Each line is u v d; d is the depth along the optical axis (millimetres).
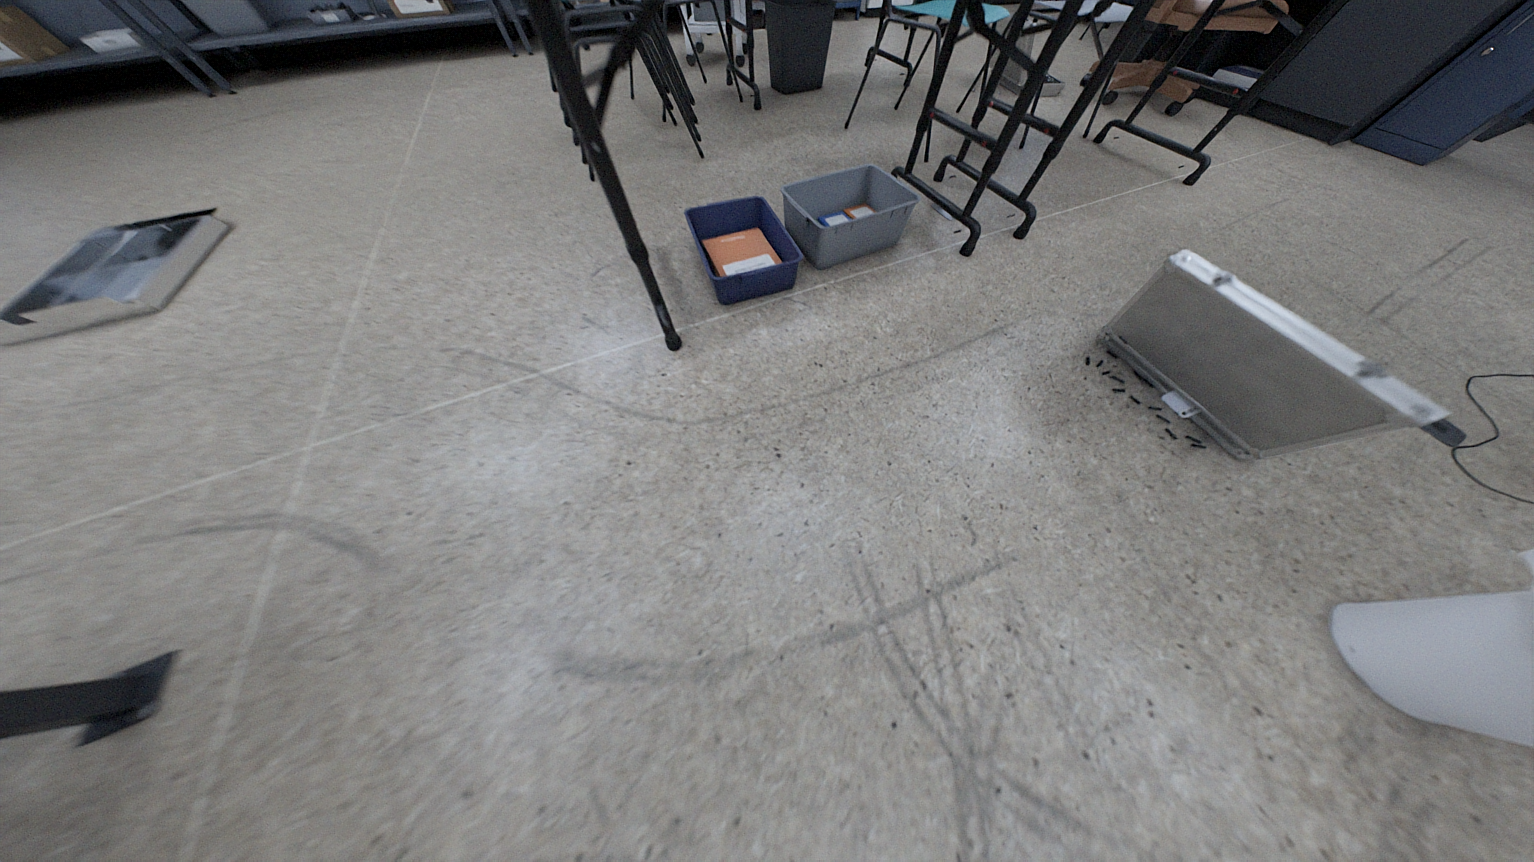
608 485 728
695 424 810
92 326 981
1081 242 1228
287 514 689
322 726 516
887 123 1814
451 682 547
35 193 1426
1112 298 1063
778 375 890
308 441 780
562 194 1391
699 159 1567
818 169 1518
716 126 1778
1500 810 466
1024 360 923
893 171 1332
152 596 606
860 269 1131
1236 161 1618
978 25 810
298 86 2162
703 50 2517
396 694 538
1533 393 875
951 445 783
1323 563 648
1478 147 1789
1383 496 721
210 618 590
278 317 1001
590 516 693
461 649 571
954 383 879
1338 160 1649
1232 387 685
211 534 666
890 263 1150
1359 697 538
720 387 868
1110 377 893
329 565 639
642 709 532
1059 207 1359
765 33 2887
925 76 2268
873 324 993
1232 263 1170
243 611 596
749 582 630
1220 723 523
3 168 1567
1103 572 640
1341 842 453
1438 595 617
